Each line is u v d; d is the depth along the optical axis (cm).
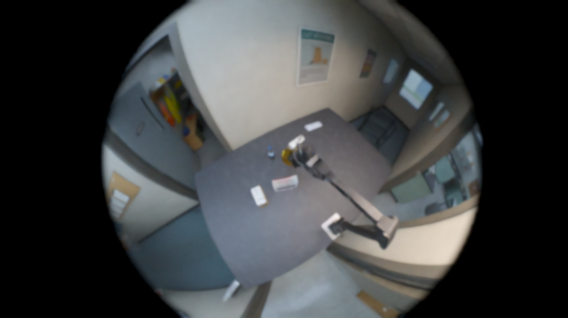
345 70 109.3
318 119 131.5
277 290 93.7
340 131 123.1
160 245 84.0
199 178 89.9
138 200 45.1
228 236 67.9
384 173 97.6
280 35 49.3
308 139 115.1
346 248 75.5
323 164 50.6
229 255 59.9
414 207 148.2
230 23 26.1
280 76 82.1
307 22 44.0
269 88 86.9
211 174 92.9
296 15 36.2
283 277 107.1
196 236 122.9
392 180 131.4
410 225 36.9
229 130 96.5
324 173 47.0
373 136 242.3
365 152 109.9
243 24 30.9
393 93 262.3
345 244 85.9
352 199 37.7
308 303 78.9
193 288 59.0
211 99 63.6
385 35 61.0
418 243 21.6
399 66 154.0
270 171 96.9
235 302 41.1
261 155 104.5
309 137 116.5
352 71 115.6
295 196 87.0
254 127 113.4
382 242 25.3
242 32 36.0
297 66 79.5
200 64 38.5
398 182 121.4
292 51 65.7
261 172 96.2
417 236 25.8
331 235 70.6
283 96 102.5
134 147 33.1
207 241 123.0
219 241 64.6
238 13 21.7
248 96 81.9
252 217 77.4
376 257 39.3
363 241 68.7
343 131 123.4
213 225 70.5
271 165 99.7
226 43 37.4
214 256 111.8
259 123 113.3
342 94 149.7
